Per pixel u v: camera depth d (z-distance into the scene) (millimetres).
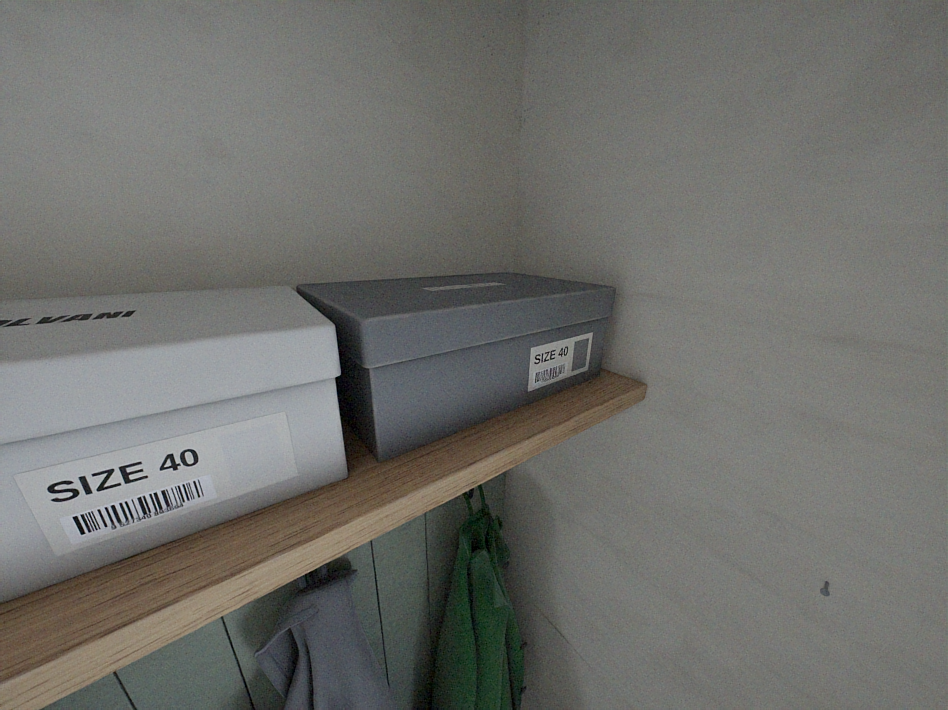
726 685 438
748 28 305
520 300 320
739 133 324
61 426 157
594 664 631
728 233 346
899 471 284
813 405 320
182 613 170
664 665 508
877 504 298
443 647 646
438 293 343
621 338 463
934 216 247
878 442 291
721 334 368
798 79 287
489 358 320
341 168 393
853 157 272
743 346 355
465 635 588
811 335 311
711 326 374
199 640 429
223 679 463
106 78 273
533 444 319
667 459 444
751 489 374
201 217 331
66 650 147
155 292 304
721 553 412
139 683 399
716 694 451
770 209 317
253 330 200
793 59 287
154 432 181
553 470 619
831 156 281
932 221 248
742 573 397
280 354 202
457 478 268
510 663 685
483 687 624
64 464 163
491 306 298
